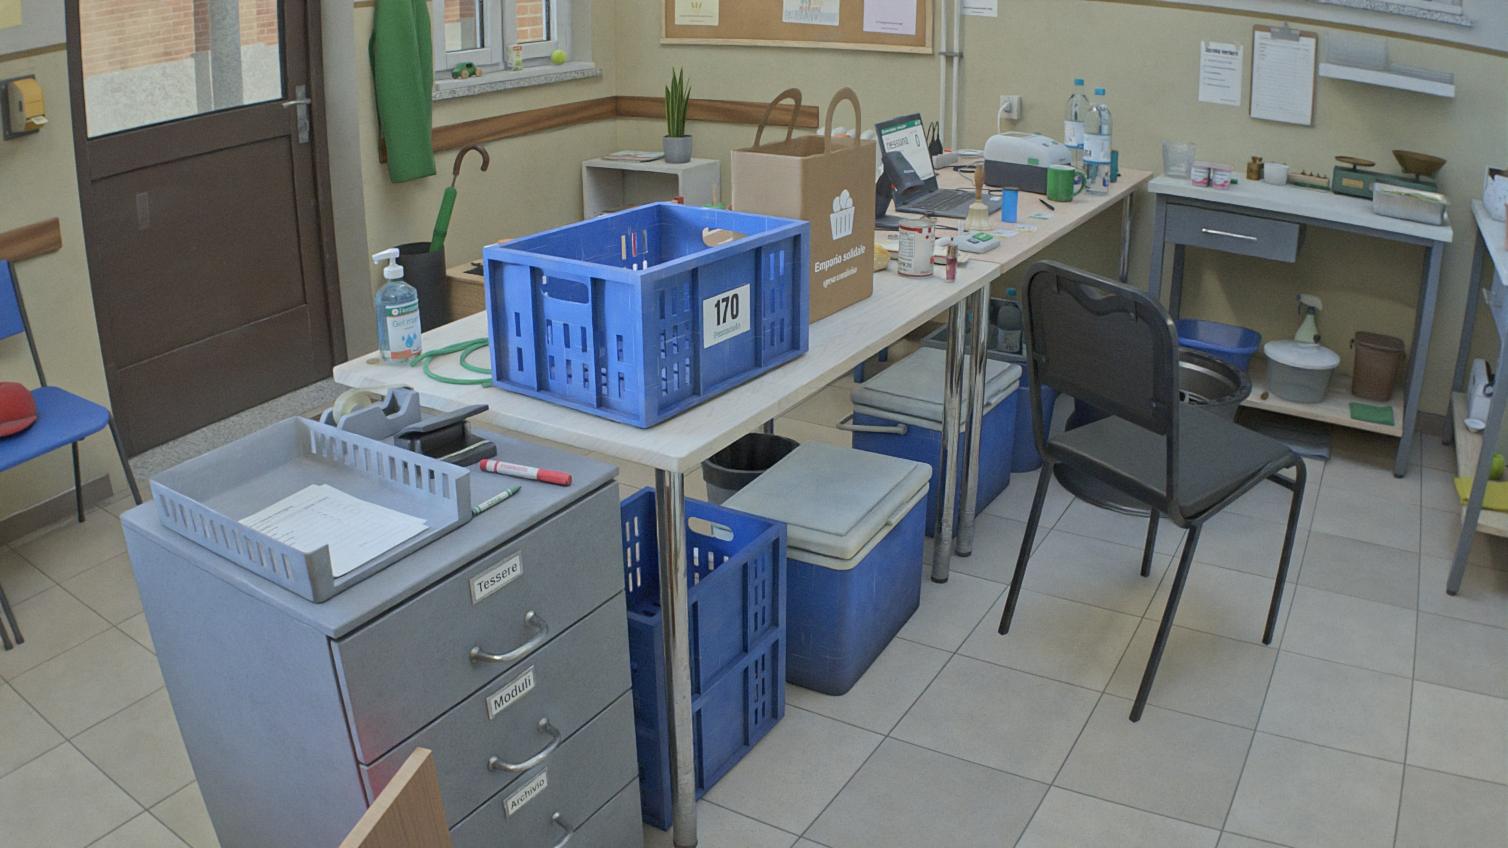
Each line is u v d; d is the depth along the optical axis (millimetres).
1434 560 2647
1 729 1969
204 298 3487
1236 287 3712
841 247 2034
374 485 1424
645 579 2189
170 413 3433
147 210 3219
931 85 4074
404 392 1613
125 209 3145
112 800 1818
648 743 1815
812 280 1974
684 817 1789
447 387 1718
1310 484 3120
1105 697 2202
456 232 4176
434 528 1315
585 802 1569
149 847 1714
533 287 1599
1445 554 2673
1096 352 2013
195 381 3502
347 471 1455
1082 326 2020
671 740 1734
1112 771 1978
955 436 2526
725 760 2020
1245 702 2148
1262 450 2164
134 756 1952
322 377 3995
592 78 4659
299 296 3844
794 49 4313
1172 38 3550
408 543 1278
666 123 4729
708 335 1633
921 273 2295
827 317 2045
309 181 3761
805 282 1793
